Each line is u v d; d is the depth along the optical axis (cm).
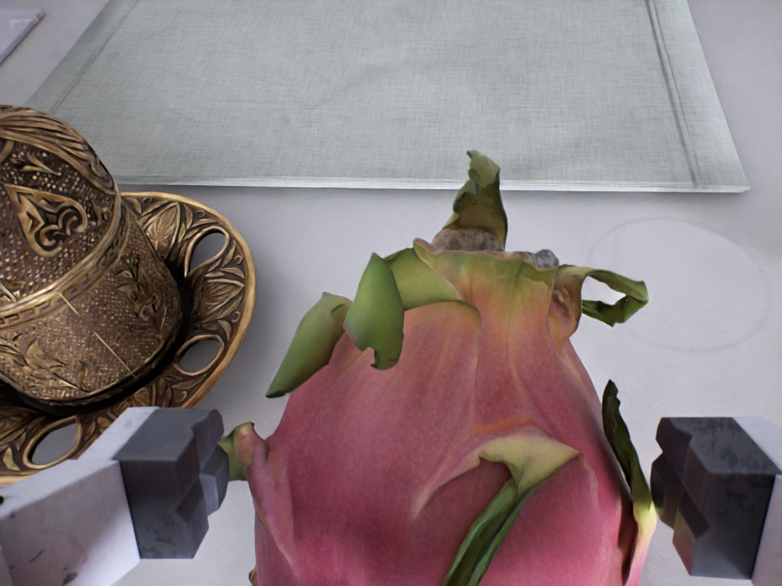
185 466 8.5
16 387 19.3
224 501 18.2
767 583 8.0
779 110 26.8
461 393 8.5
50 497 7.5
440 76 29.8
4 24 37.9
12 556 7.2
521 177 24.6
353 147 26.9
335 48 32.3
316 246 24.3
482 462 8.0
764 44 29.9
